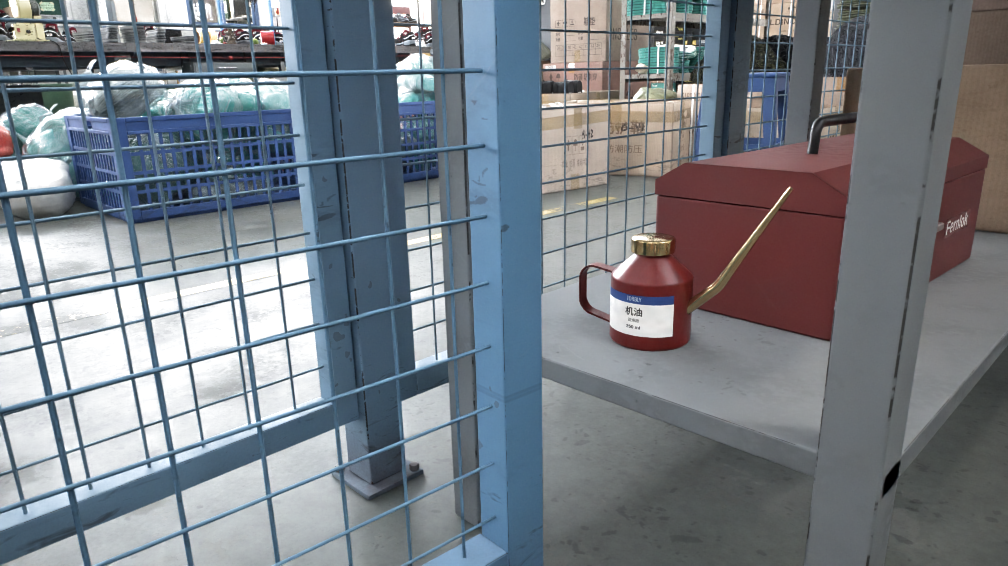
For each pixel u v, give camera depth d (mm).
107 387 1123
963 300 747
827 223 621
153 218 2492
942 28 356
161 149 2458
